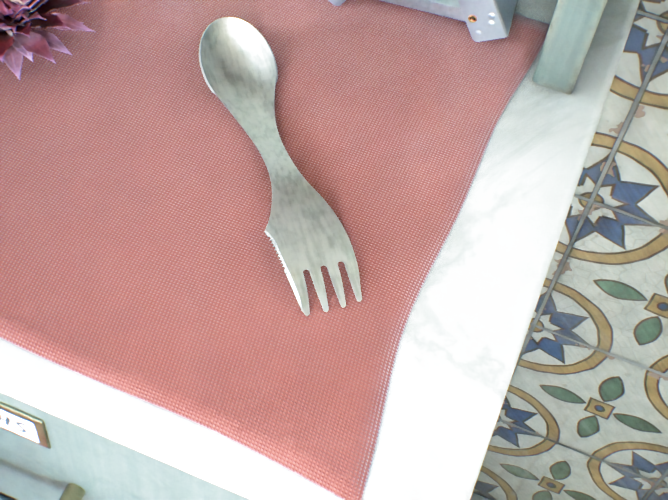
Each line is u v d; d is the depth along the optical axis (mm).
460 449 414
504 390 434
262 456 405
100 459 487
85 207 468
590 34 506
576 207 910
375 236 473
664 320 975
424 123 518
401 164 500
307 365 430
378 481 403
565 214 495
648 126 814
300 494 400
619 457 1177
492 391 431
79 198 471
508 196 495
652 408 1085
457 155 507
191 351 429
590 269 962
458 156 506
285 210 461
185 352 428
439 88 533
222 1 559
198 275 452
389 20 561
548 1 583
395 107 523
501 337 447
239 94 517
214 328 436
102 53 527
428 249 471
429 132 514
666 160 832
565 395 1128
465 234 479
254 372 426
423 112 522
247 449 406
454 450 414
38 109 501
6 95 504
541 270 471
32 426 484
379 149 505
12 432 502
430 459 410
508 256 474
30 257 449
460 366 437
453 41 555
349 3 566
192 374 423
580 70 526
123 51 529
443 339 444
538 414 1176
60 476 527
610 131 832
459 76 540
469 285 462
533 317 1048
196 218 470
